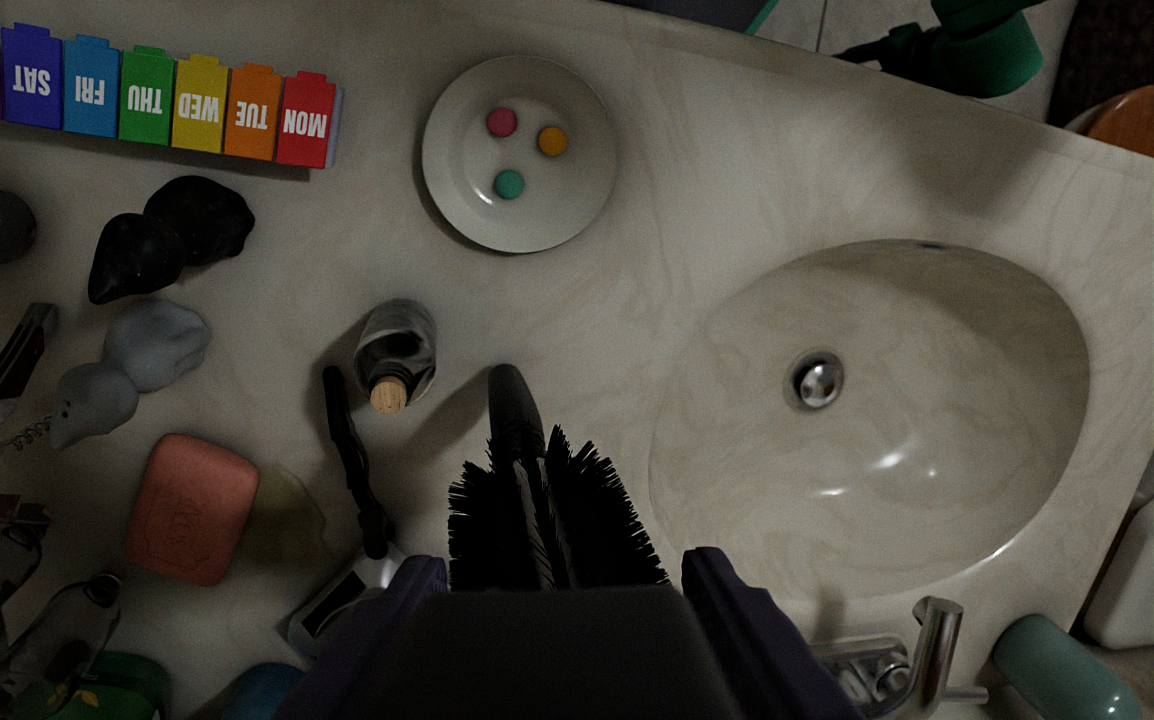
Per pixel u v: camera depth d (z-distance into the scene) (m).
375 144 0.338
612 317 0.397
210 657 0.415
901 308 0.597
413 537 0.417
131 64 0.278
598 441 0.421
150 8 0.293
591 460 0.242
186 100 0.289
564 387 0.405
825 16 1.166
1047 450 0.558
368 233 0.352
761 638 0.125
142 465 0.365
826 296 0.580
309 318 0.360
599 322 0.396
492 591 0.075
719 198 0.387
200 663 0.415
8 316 0.322
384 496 0.403
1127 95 0.873
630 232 0.382
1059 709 0.510
